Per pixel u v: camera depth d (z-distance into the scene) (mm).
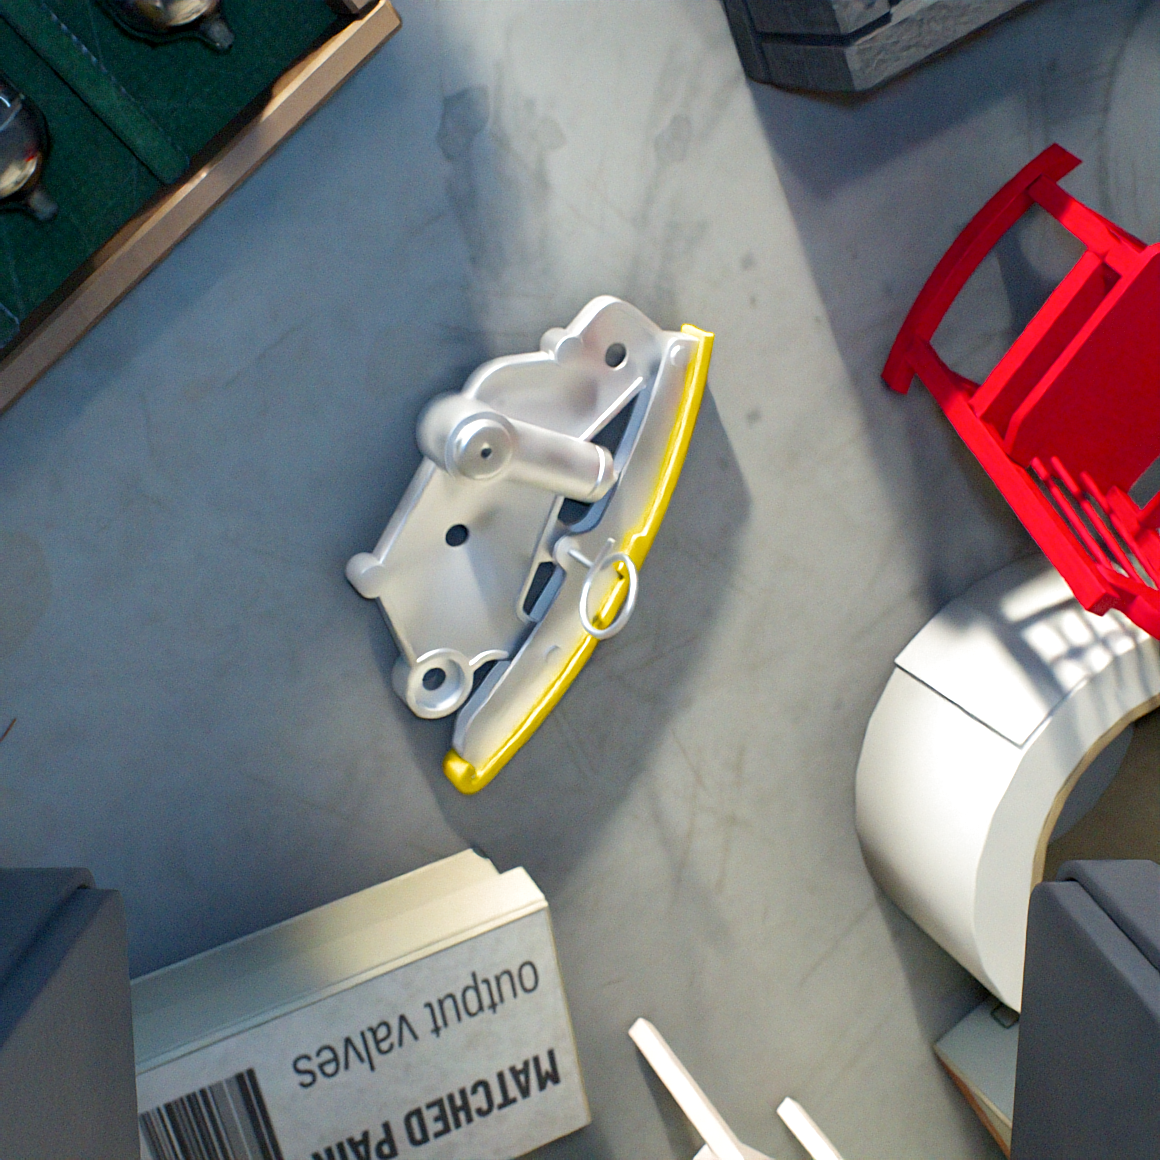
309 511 292
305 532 294
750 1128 410
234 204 266
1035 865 343
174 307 268
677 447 310
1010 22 319
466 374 296
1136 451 323
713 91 296
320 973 298
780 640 353
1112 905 85
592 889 356
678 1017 383
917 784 355
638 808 353
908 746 359
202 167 242
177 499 281
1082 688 329
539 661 316
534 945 310
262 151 243
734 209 307
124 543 279
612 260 300
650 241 302
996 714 338
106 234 251
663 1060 364
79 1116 83
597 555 312
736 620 345
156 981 310
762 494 336
